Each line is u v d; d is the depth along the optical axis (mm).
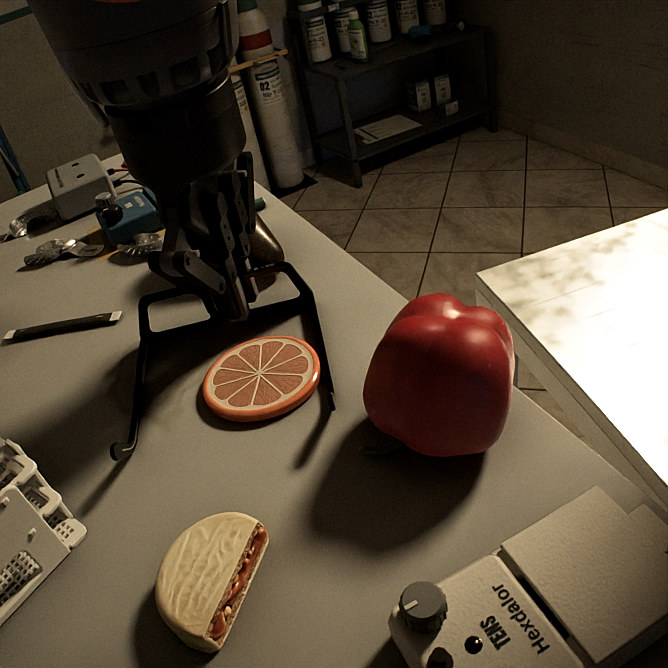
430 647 223
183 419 389
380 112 2922
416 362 292
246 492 334
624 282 529
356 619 264
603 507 255
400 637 233
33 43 2075
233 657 260
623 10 1952
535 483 302
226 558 279
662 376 435
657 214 604
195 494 339
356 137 2679
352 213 2442
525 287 551
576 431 1399
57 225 681
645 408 416
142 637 274
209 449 364
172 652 266
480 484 308
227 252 388
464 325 295
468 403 283
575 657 210
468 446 294
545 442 320
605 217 2083
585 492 263
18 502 286
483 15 2597
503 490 302
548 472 305
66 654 272
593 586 228
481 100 2819
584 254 573
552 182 2346
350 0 2407
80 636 279
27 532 294
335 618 266
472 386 281
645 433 400
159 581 275
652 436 396
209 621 254
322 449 348
